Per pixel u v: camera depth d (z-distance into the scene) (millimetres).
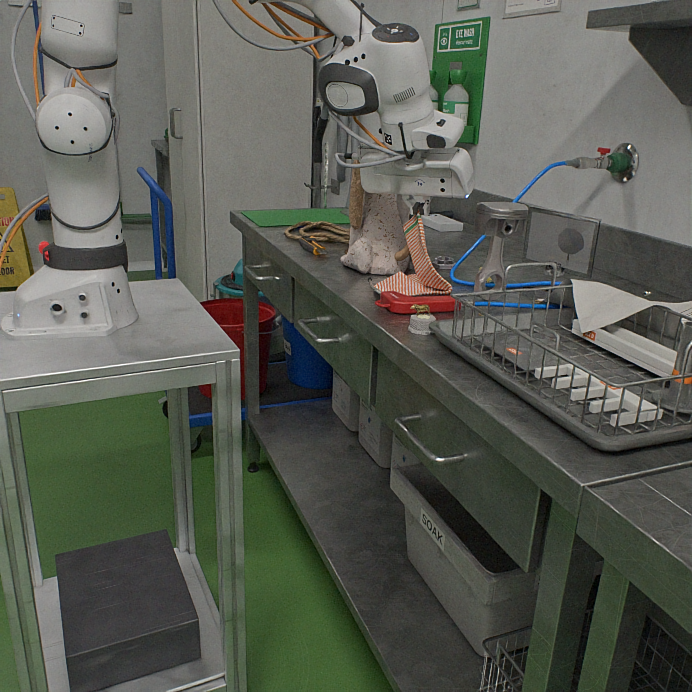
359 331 1162
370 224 1380
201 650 1384
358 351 1248
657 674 1278
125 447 2435
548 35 1601
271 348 2983
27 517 1474
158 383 1056
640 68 1357
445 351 989
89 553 1501
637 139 1382
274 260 1625
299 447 2037
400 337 1039
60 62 1039
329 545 1605
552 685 806
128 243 4681
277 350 3006
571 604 766
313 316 1474
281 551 1920
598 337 1003
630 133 1397
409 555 1551
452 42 1978
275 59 2923
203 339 1131
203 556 1888
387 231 1372
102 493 2159
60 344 1087
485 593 1187
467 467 917
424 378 952
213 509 2098
